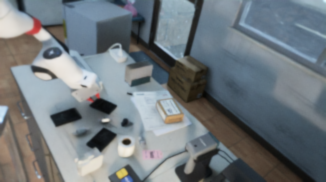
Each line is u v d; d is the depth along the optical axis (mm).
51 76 956
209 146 872
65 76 962
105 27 2236
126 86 1384
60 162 928
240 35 2328
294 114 2158
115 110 1209
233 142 2474
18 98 2382
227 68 2601
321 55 1896
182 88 2811
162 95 1366
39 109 1120
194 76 2646
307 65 1993
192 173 988
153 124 1168
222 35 2538
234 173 886
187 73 2705
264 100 2353
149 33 3577
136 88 1388
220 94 2783
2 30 783
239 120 2655
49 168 1325
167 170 990
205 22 2673
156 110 1255
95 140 1014
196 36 2837
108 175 922
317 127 2037
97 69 1463
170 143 1107
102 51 2354
